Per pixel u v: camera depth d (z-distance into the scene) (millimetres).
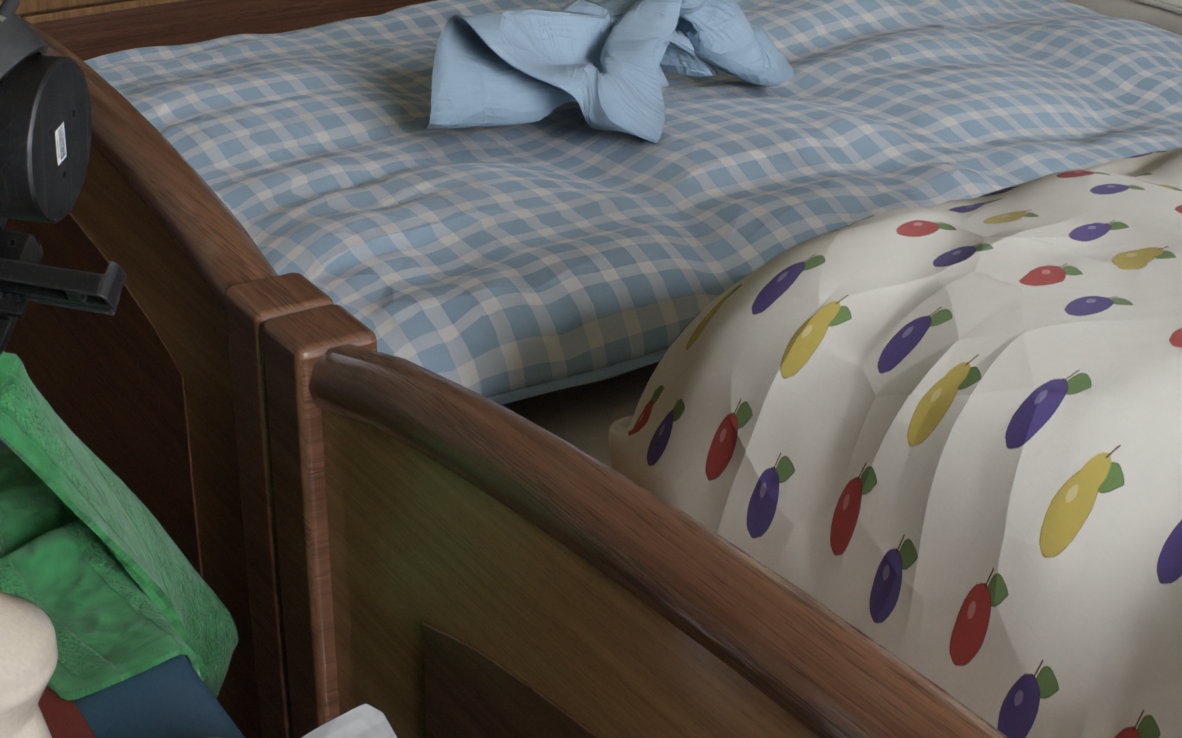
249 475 973
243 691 1126
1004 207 801
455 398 766
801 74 1589
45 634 564
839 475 712
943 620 661
